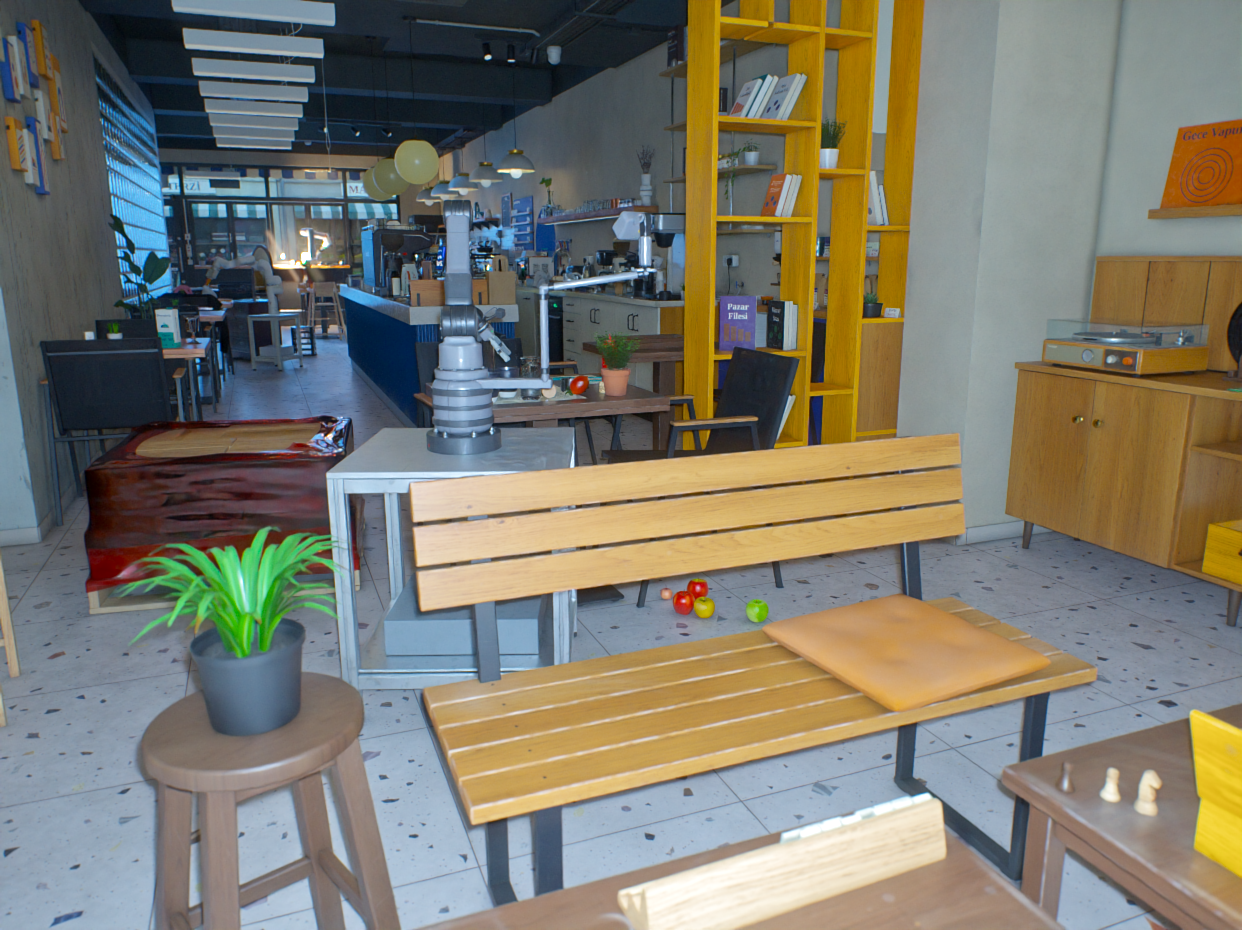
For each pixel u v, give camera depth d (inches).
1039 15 136.56
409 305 228.08
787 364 128.72
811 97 147.55
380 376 302.54
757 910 40.62
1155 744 55.42
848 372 161.34
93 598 122.93
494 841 67.88
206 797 45.96
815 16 144.67
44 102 183.40
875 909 41.46
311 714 51.33
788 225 157.06
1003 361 147.77
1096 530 133.88
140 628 118.57
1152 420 123.89
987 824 77.31
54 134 192.50
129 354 162.11
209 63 246.86
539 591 65.33
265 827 77.10
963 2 140.12
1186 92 133.57
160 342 162.21
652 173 311.21
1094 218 148.76
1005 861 71.13
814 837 42.19
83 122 235.29
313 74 256.77
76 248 210.52
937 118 147.47
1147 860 44.78
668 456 121.96
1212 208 128.35
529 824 77.44
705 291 147.37
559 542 65.86
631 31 274.04
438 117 471.37
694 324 152.12
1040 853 52.50
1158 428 123.15
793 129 150.09
